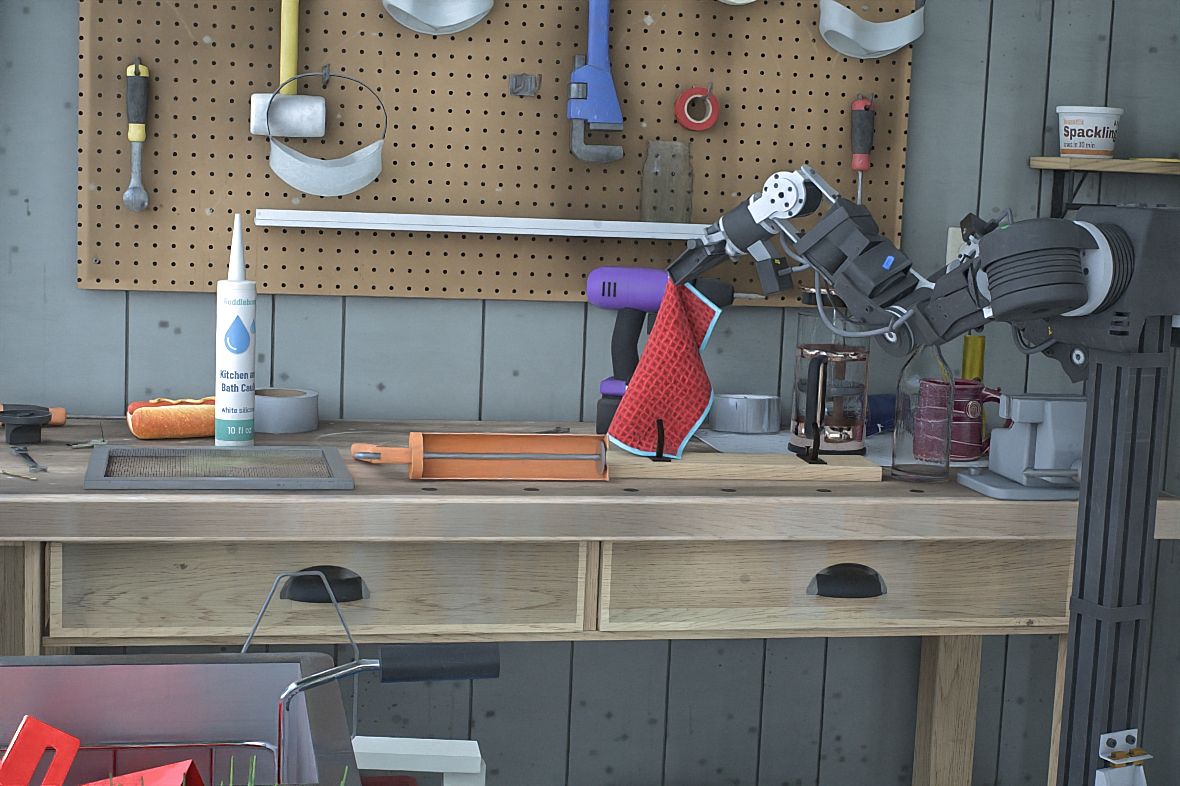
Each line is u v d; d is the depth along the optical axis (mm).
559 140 2594
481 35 2551
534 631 2139
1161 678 2933
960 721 2751
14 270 2491
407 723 2690
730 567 2177
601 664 2738
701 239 2183
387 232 2562
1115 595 2004
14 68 2455
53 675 1126
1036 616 2267
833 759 2836
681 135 2628
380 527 2028
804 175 2152
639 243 2637
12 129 2465
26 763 1003
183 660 1146
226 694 1149
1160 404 1999
